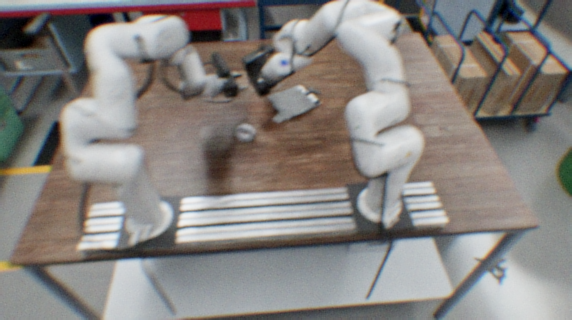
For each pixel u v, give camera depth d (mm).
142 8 2244
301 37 1073
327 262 1783
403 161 893
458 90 2353
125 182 878
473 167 1287
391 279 1724
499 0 2563
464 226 1129
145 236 1027
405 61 1724
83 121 834
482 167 1287
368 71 868
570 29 3214
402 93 861
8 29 2607
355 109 849
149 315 1622
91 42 831
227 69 1253
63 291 1265
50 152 2587
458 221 1141
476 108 2487
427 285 1703
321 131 1413
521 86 2502
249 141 1380
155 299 1669
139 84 1620
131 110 864
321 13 957
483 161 1305
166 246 1044
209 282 1720
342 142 1373
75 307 1355
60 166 1304
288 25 1119
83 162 854
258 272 1751
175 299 1668
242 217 1110
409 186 1184
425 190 1172
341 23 877
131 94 861
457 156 1322
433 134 1398
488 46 2515
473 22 2882
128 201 940
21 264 1062
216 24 2388
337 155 1330
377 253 1813
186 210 1137
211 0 2234
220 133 1410
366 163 878
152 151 1349
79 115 833
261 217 1109
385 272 1747
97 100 840
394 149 872
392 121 868
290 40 1175
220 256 1808
